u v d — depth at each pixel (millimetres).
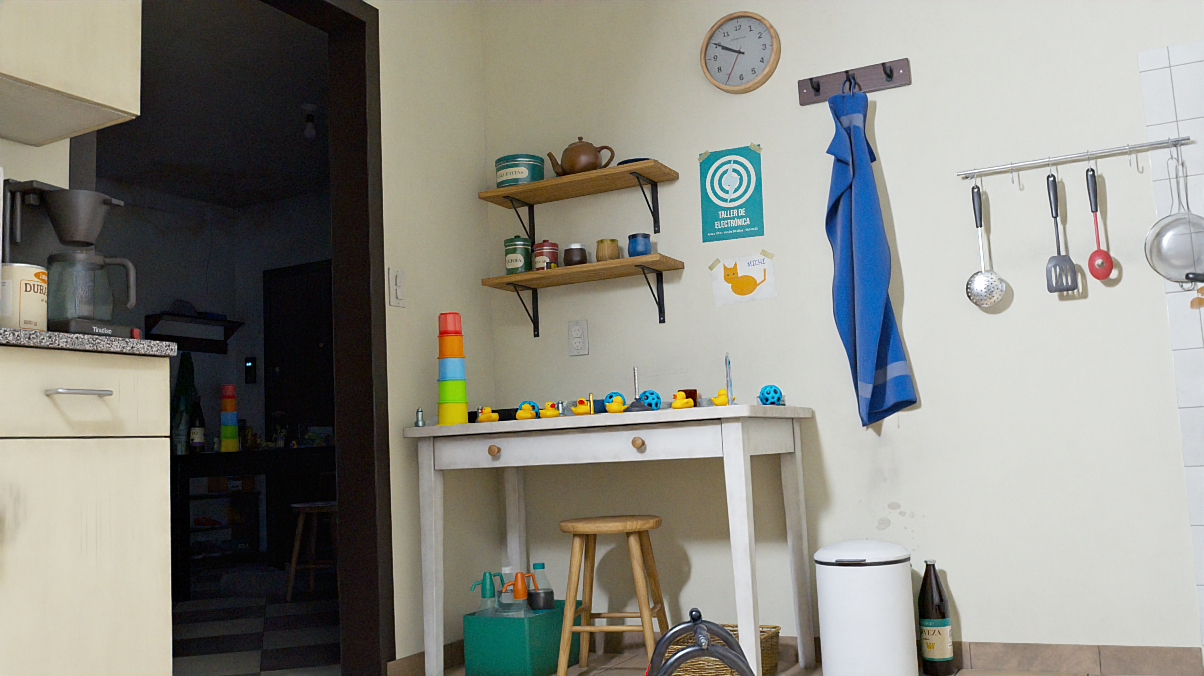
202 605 5017
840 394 3073
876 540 2697
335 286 3154
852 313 2986
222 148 6169
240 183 6947
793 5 3235
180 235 7152
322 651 3626
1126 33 2781
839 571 2599
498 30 3754
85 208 1870
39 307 1718
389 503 3065
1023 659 2776
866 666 2547
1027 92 2890
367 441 3050
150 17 4332
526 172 3460
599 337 3464
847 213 2998
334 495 6972
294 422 7190
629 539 2923
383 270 3146
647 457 2737
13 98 1865
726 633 1691
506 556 3566
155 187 6926
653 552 3313
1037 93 2877
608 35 3538
